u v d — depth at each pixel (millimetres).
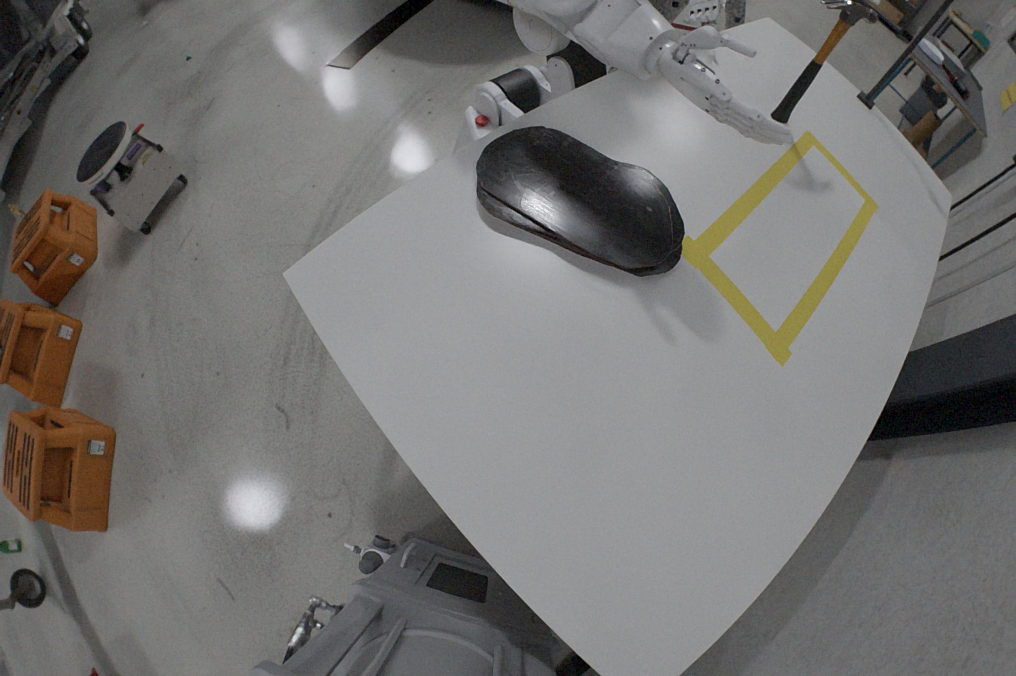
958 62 981
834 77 757
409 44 1746
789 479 459
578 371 498
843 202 608
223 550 1042
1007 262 560
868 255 574
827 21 2279
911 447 614
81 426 957
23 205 1507
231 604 984
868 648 352
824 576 579
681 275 541
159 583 968
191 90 1708
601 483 459
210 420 1173
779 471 463
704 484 459
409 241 544
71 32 1715
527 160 557
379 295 520
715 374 501
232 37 1877
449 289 524
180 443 1140
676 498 454
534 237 550
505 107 1024
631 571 427
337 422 1196
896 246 588
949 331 710
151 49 1965
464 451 466
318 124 1562
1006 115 775
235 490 1109
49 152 1667
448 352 500
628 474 462
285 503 1111
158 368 1215
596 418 481
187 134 1582
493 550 433
